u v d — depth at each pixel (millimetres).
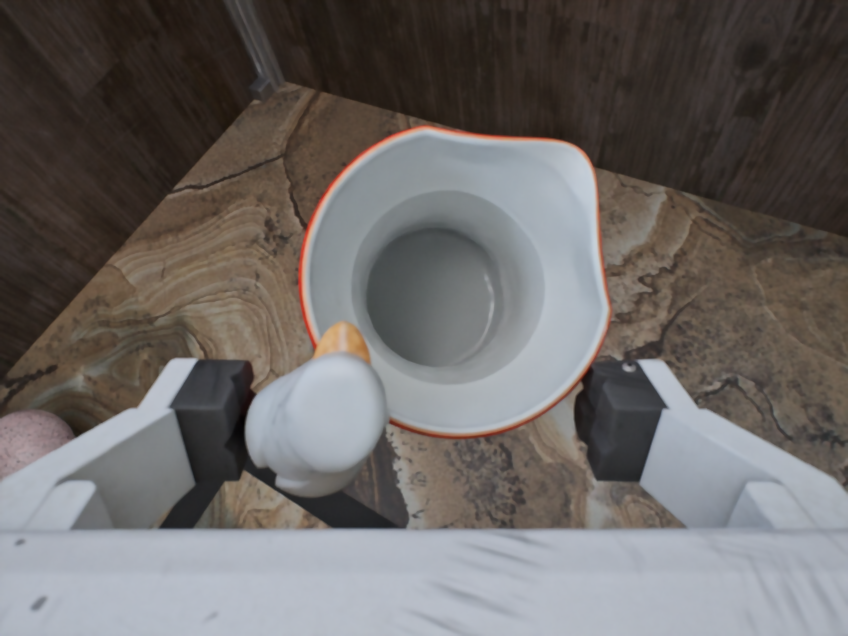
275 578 53
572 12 381
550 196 111
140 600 50
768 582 53
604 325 102
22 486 72
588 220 104
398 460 389
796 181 402
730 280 417
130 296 501
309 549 56
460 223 143
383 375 115
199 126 562
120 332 483
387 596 51
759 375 379
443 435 100
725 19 336
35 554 55
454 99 509
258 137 581
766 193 424
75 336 489
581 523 351
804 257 417
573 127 466
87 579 52
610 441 94
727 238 435
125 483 83
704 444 84
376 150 101
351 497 381
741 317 402
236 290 486
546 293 121
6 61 391
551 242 117
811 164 385
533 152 105
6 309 458
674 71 380
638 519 347
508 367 120
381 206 118
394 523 368
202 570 53
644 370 100
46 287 482
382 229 127
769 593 52
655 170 460
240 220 527
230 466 96
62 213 469
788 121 368
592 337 104
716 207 451
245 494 394
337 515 377
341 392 69
